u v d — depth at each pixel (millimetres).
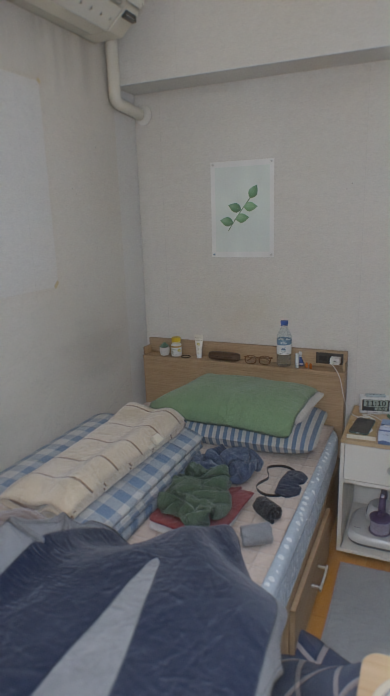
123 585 1082
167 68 2112
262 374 2360
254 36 1949
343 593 1838
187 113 2306
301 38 1886
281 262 2297
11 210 1747
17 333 1815
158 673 871
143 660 900
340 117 2061
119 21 1953
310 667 1330
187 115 2309
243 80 2176
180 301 2546
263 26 1928
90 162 2127
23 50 1744
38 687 852
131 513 1501
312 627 1702
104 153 2211
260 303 2382
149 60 2134
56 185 1946
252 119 2199
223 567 1136
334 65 2002
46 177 1893
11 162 1732
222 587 1059
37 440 1953
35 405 1928
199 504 1518
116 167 2302
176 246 2484
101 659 910
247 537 1426
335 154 2101
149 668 882
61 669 883
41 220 1885
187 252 2468
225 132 2259
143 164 2451
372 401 2148
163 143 2386
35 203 1850
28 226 1827
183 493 1564
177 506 1503
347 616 1733
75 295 2100
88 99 2084
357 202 2111
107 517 1417
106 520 1407
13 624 978
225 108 2234
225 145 2272
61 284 2015
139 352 2610
